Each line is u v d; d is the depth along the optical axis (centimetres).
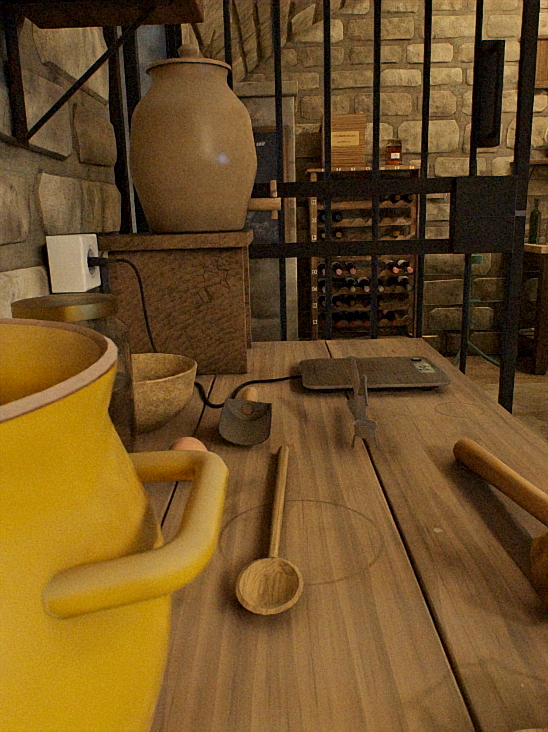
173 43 218.1
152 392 71.3
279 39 135.2
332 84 422.8
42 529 15.0
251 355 117.1
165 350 102.6
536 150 433.2
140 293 100.3
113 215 127.6
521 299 444.3
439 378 90.6
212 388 95.5
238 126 98.4
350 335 467.7
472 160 139.4
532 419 324.7
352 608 41.4
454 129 429.1
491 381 399.2
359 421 69.3
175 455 21.9
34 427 14.3
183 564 15.3
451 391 90.2
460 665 35.9
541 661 35.9
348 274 429.9
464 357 150.7
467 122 429.2
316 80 422.4
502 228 140.8
